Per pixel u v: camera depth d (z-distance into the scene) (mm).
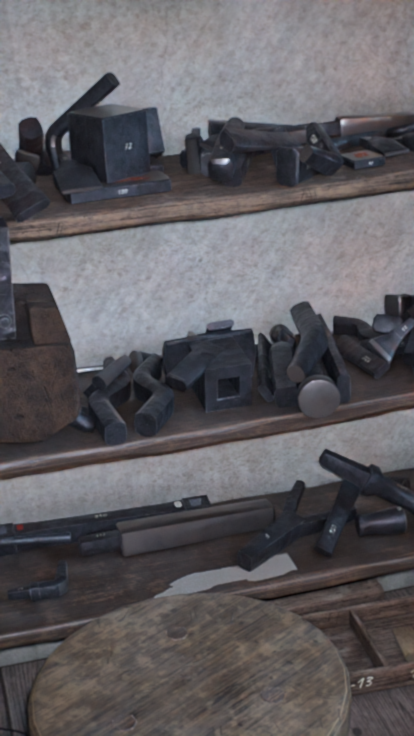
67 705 1098
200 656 1164
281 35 1549
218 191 1367
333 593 1900
